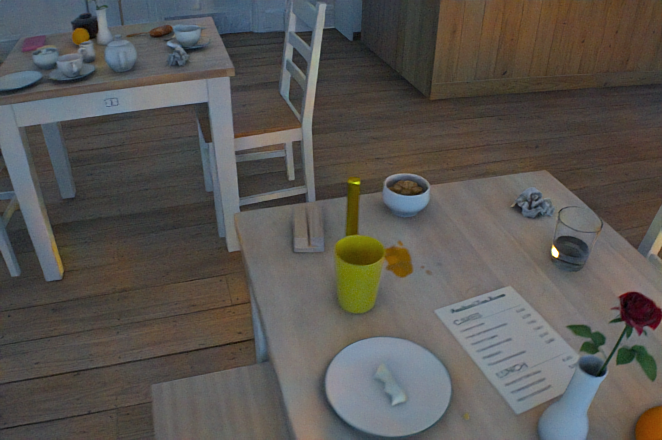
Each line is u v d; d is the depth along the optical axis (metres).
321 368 0.742
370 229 1.008
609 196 2.561
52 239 1.920
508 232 1.009
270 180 2.609
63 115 1.660
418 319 0.821
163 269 2.061
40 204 1.810
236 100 2.247
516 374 0.732
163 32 1.998
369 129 3.089
